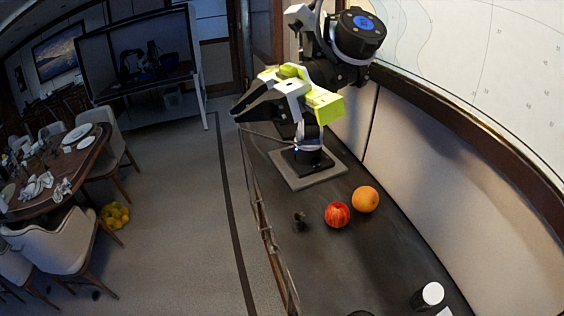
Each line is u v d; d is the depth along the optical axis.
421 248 0.455
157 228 1.478
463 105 0.302
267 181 0.696
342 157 0.782
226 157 2.193
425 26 0.332
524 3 0.106
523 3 0.108
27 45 1.674
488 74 0.231
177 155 2.246
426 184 0.454
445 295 0.333
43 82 2.190
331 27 0.263
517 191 0.210
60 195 0.702
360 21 0.217
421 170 0.466
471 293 0.287
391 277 0.408
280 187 0.673
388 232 0.512
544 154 0.145
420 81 0.397
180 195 1.771
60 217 0.915
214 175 1.977
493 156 0.242
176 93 2.602
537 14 0.092
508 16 0.149
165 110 2.693
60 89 2.324
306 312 0.368
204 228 1.502
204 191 1.812
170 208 1.649
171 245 1.366
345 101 0.765
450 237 0.378
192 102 2.840
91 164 0.970
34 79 2.078
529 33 0.123
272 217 0.580
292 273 0.446
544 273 0.112
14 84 1.849
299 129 0.650
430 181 0.439
